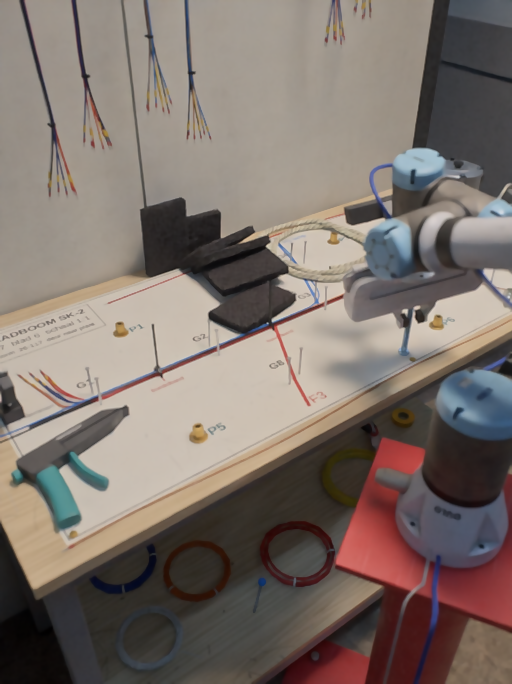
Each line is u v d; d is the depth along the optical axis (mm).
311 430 856
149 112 1067
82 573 700
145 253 1157
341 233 1331
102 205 1099
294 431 854
